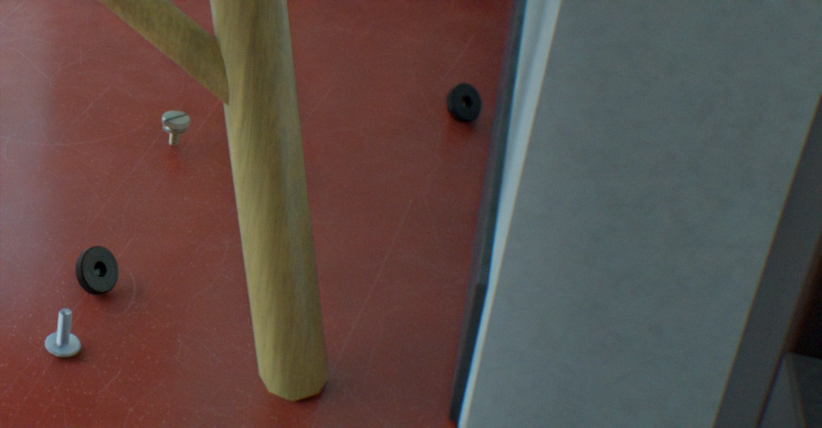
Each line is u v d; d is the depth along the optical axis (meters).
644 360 0.529
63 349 0.644
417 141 0.836
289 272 0.606
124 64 0.899
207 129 0.834
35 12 0.957
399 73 0.910
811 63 0.469
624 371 0.533
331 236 0.744
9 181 0.772
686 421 0.534
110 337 0.660
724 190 0.494
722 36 0.474
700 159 0.492
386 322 0.683
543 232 0.521
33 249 0.718
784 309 0.459
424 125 0.853
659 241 0.509
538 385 0.547
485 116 0.867
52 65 0.892
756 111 0.480
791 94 0.474
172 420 0.614
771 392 0.459
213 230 0.742
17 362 0.641
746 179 0.490
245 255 0.618
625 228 0.511
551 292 0.530
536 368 0.544
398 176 0.800
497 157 0.684
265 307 0.616
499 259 0.545
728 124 0.485
